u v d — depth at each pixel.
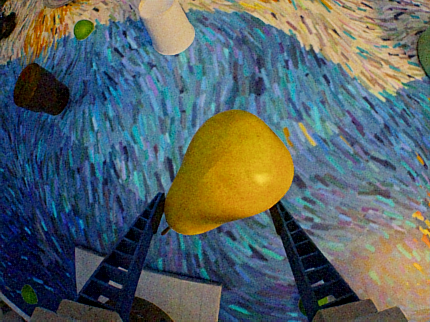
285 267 0.322
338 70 0.368
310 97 0.359
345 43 0.376
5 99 0.338
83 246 0.310
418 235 0.335
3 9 0.378
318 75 0.365
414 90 0.370
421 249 0.331
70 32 0.363
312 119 0.354
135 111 0.345
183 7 0.375
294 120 0.352
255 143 0.112
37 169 0.323
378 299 0.317
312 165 0.344
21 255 0.294
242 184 0.109
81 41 0.361
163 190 0.331
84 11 0.371
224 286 0.314
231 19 0.374
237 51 0.365
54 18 0.369
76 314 0.054
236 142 0.110
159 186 0.331
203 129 0.123
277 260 0.323
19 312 0.269
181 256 0.318
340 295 0.091
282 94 0.357
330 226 0.333
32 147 0.328
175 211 0.129
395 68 0.375
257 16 0.377
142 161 0.335
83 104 0.343
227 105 0.352
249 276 0.318
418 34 0.391
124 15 0.370
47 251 0.303
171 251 0.318
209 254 0.320
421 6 0.405
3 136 0.326
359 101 0.362
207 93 0.353
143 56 0.359
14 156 0.323
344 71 0.368
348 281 0.321
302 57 0.368
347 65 0.370
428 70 0.358
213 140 0.114
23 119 0.334
